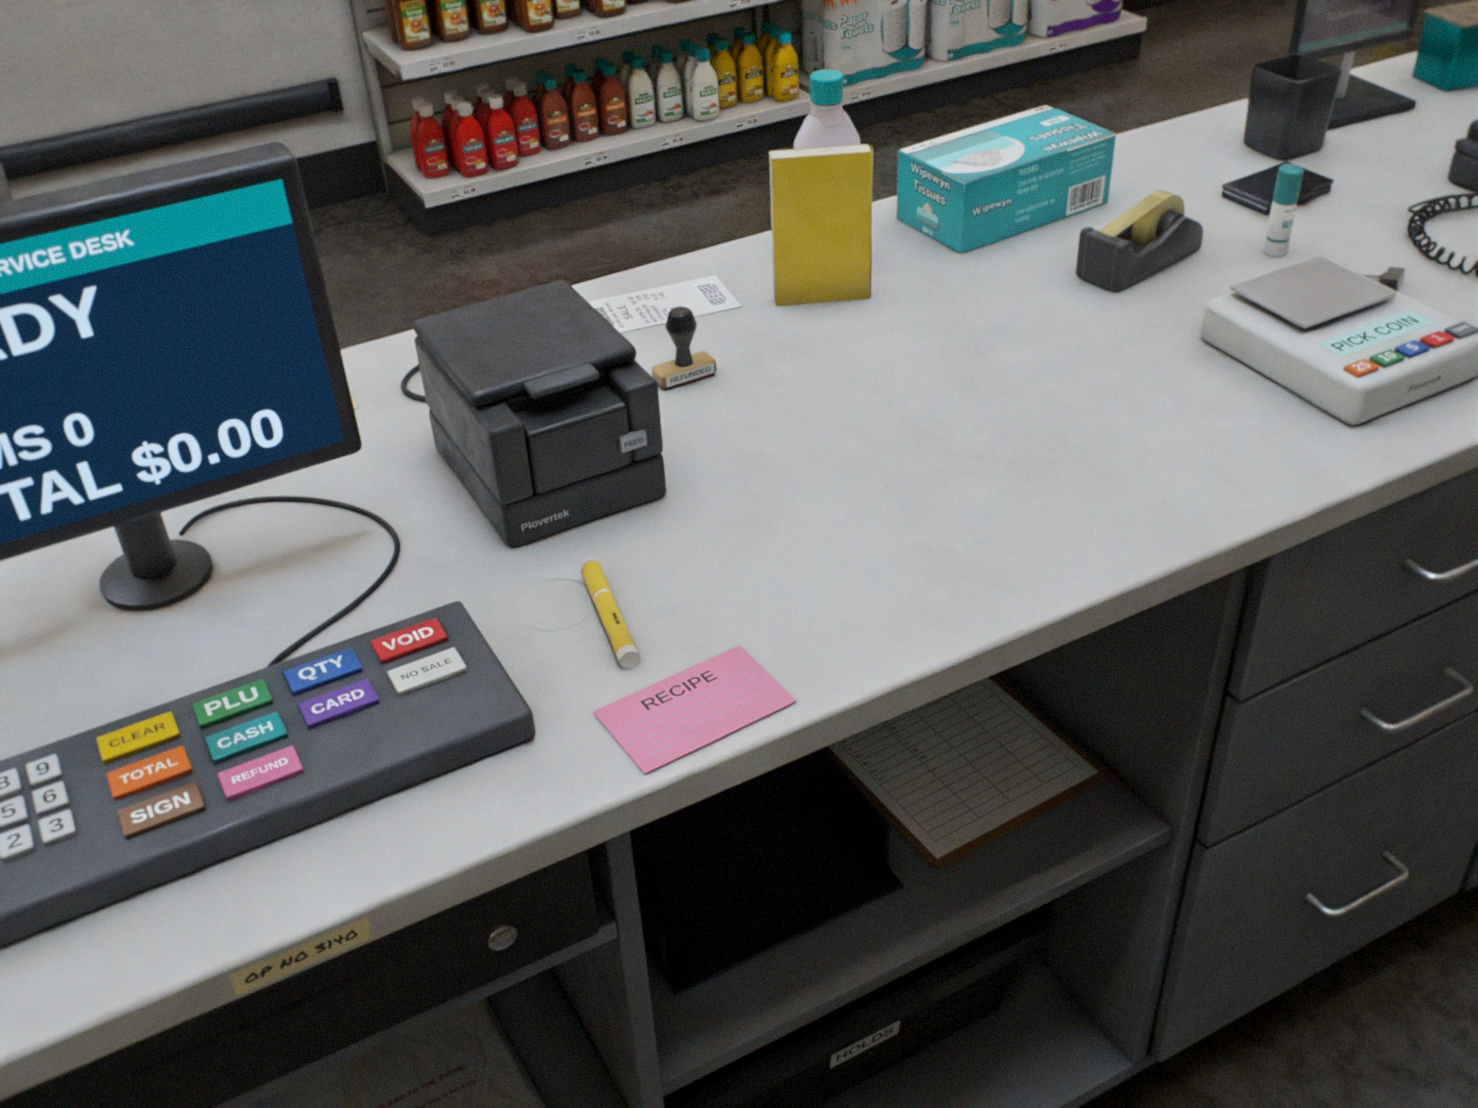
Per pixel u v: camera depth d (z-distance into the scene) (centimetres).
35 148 364.7
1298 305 140.1
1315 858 162.5
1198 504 124.8
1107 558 119.4
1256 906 161.5
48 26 354.4
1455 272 155.9
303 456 116.9
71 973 90.8
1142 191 175.5
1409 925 201.2
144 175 102.3
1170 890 153.5
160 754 101.2
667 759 103.0
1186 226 158.2
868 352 147.7
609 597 115.6
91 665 114.1
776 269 153.7
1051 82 462.7
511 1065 136.2
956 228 163.1
